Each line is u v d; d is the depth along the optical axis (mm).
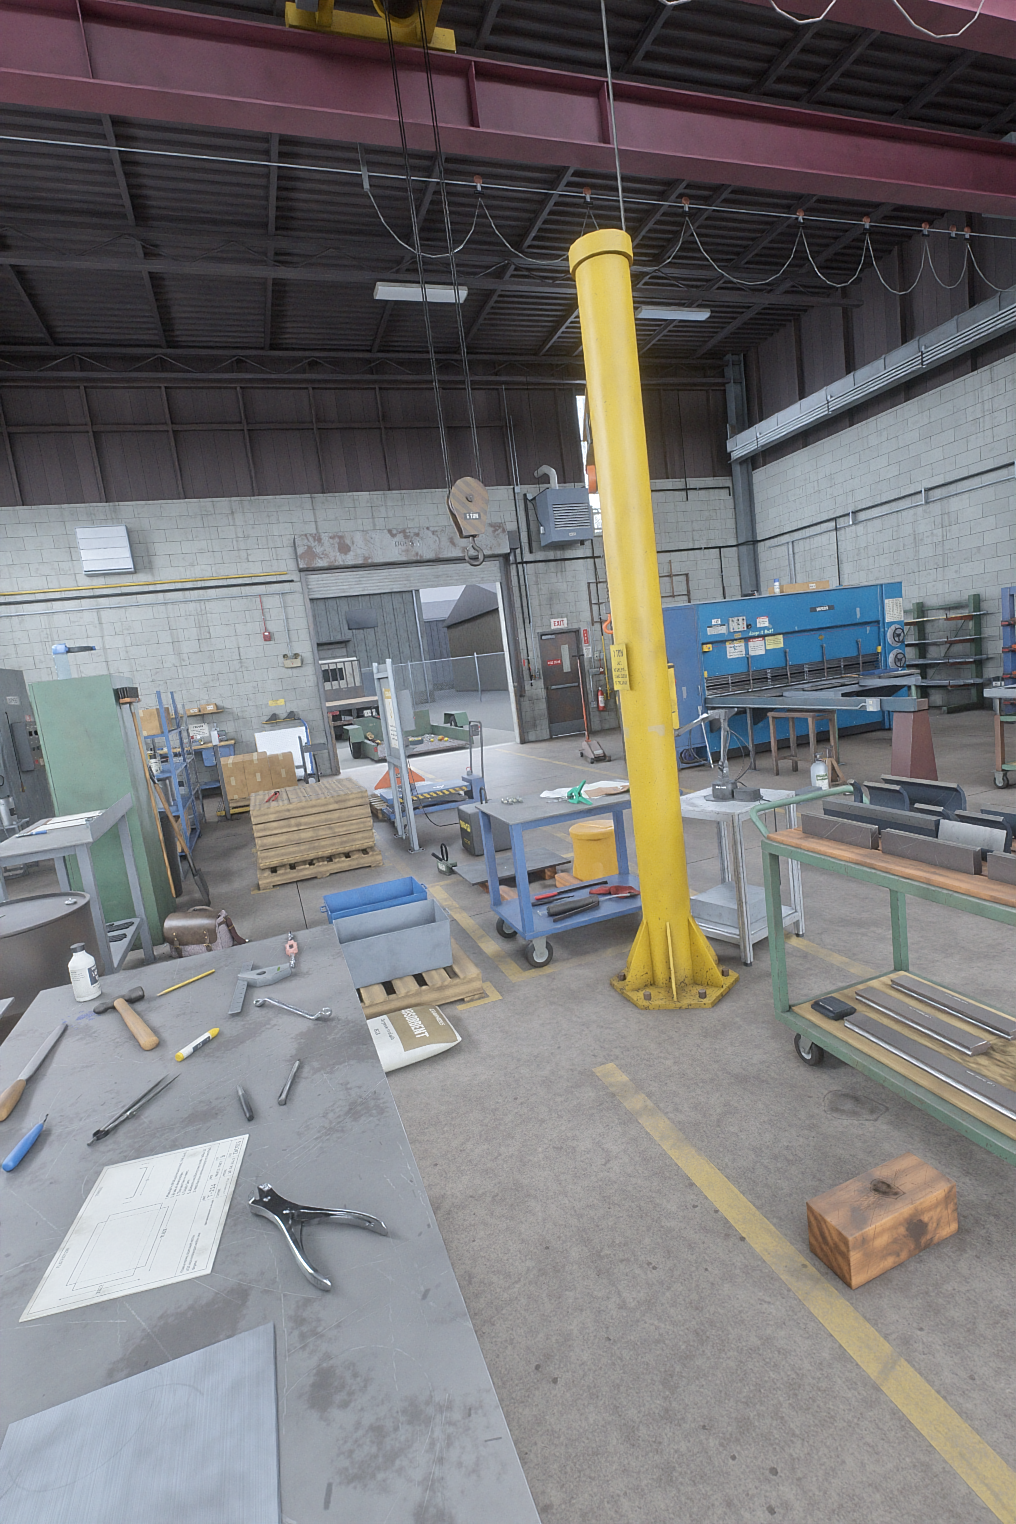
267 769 10036
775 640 9436
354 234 9437
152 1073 1404
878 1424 1438
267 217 8841
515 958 3933
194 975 1883
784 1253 1858
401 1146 1090
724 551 15627
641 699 3137
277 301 10775
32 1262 950
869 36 7110
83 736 4643
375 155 8039
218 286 10262
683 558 15302
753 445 14004
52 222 8249
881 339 12079
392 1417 692
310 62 5107
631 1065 2784
